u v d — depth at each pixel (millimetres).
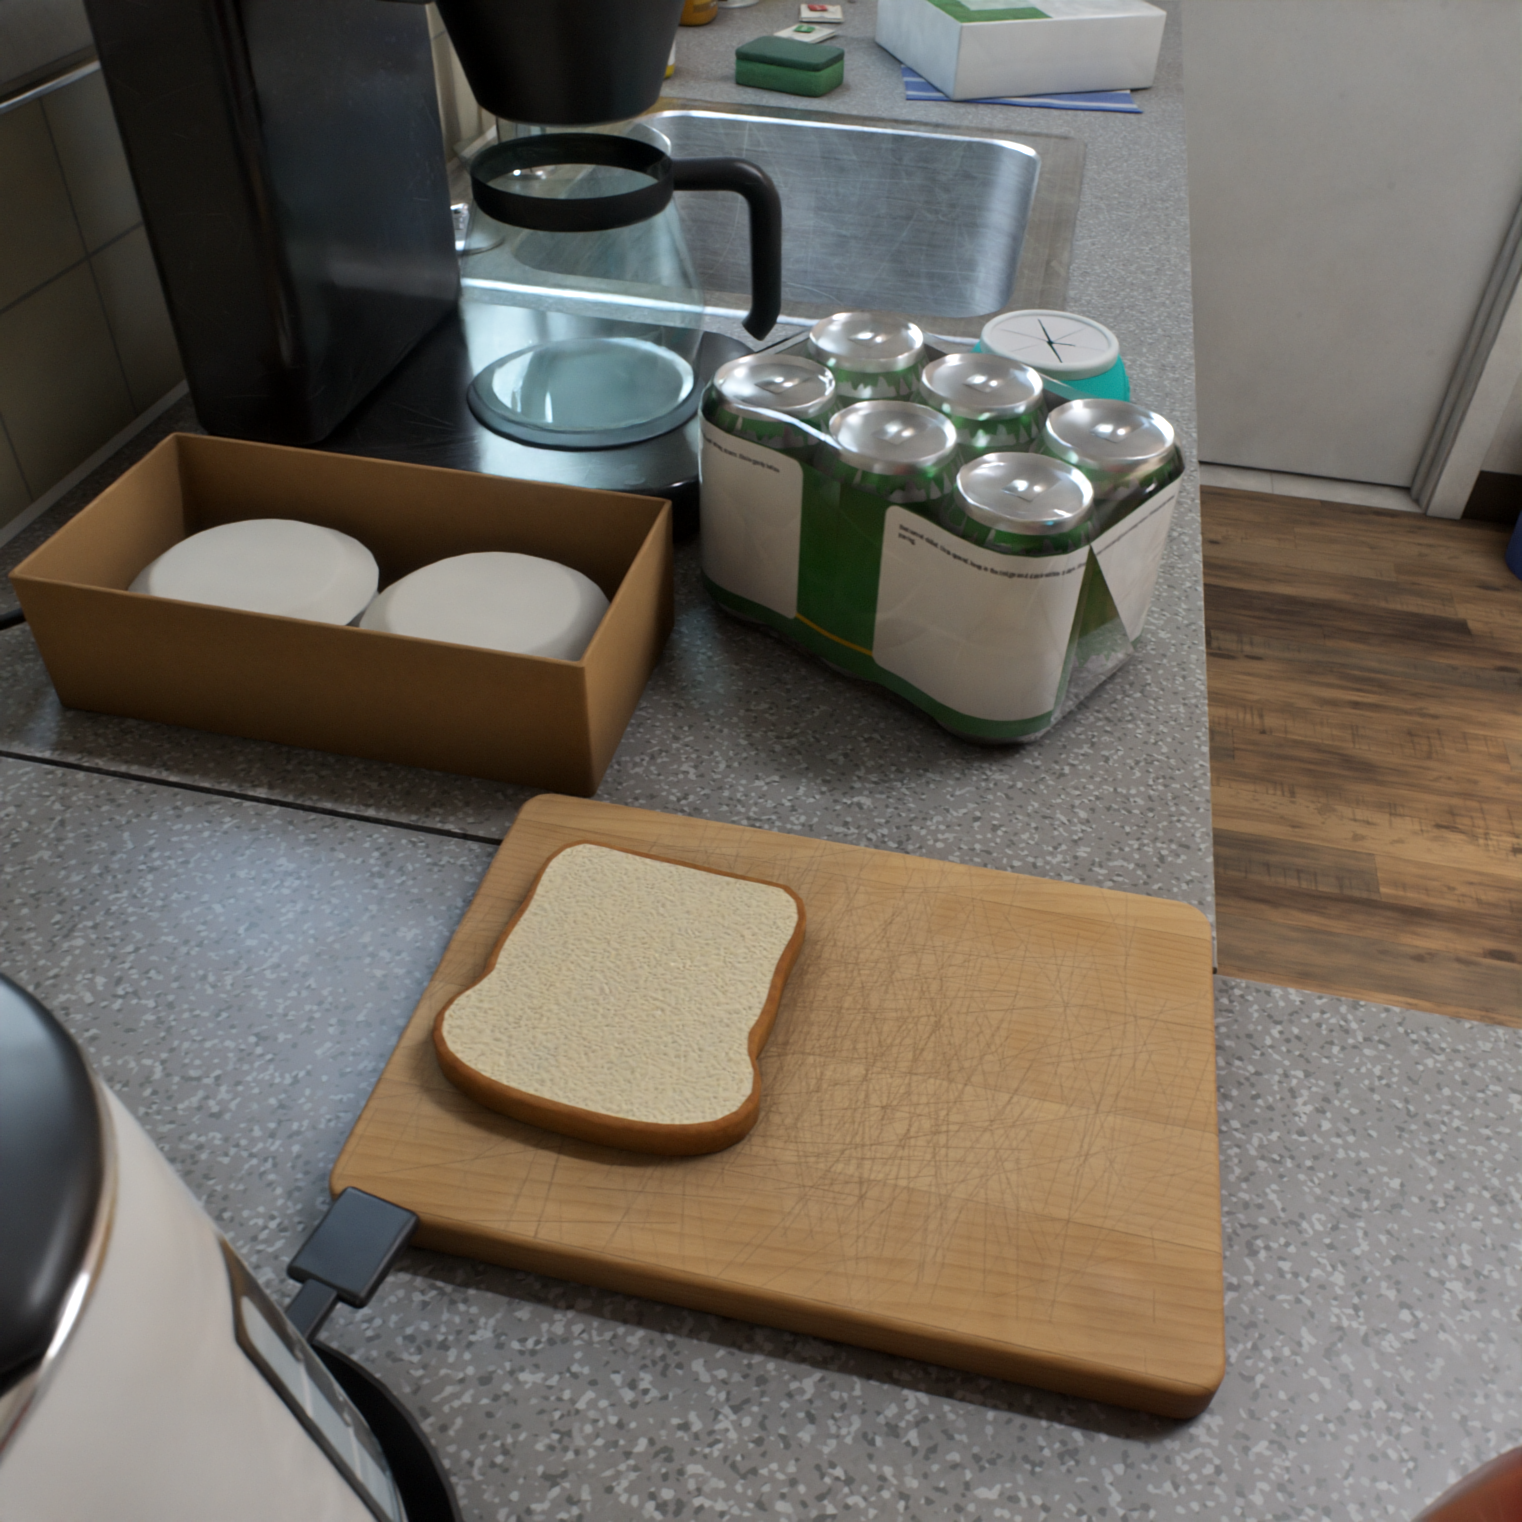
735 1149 426
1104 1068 453
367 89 686
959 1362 389
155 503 648
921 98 1333
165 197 624
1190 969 486
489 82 617
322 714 574
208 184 615
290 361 668
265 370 673
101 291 752
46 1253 183
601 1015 448
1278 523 2503
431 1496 346
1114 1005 473
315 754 588
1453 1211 437
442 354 790
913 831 562
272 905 522
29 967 497
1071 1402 388
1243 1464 376
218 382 684
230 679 572
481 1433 377
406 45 718
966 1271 398
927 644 580
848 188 1291
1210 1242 407
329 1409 279
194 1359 215
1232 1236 428
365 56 679
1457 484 2484
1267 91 2222
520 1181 416
